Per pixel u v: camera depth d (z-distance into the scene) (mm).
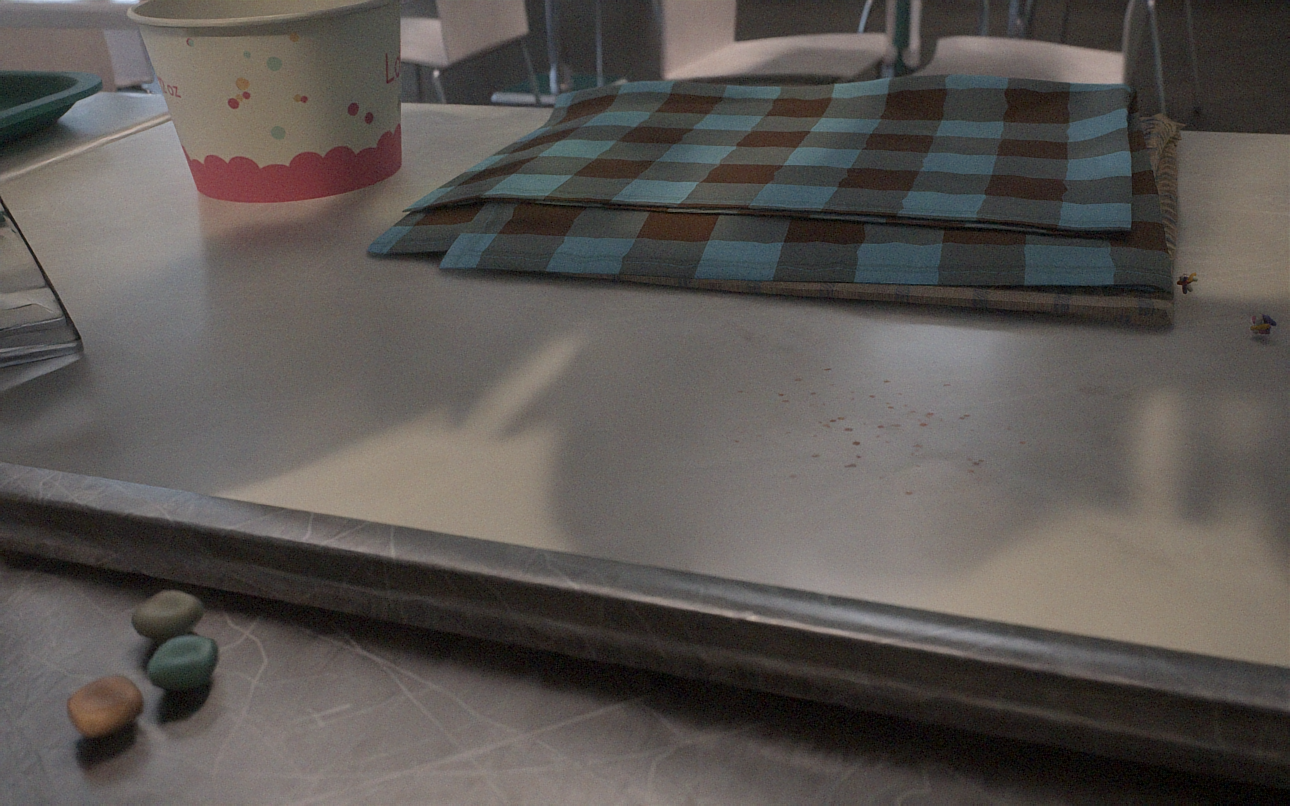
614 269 384
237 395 325
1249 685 185
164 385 333
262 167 474
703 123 505
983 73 2519
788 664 206
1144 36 5031
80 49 2426
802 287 365
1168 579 233
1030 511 256
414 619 227
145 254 433
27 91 649
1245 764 183
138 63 2988
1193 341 327
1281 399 295
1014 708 194
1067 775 185
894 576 238
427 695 208
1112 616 224
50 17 1890
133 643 225
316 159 476
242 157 472
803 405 305
